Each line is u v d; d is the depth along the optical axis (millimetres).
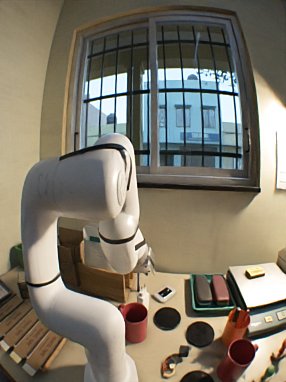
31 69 676
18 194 715
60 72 777
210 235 675
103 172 170
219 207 653
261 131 561
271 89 511
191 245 702
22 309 371
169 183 701
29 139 773
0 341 224
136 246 370
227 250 660
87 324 172
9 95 569
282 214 565
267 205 587
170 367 268
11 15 372
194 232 693
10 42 456
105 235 284
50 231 220
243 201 620
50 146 840
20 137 702
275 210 576
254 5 419
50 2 599
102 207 172
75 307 190
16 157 688
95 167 172
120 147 213
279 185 556
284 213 561
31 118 765
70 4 708
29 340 270
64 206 179
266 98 528
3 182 608
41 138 855
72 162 182
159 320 441
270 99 522
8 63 499
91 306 195
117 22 686
